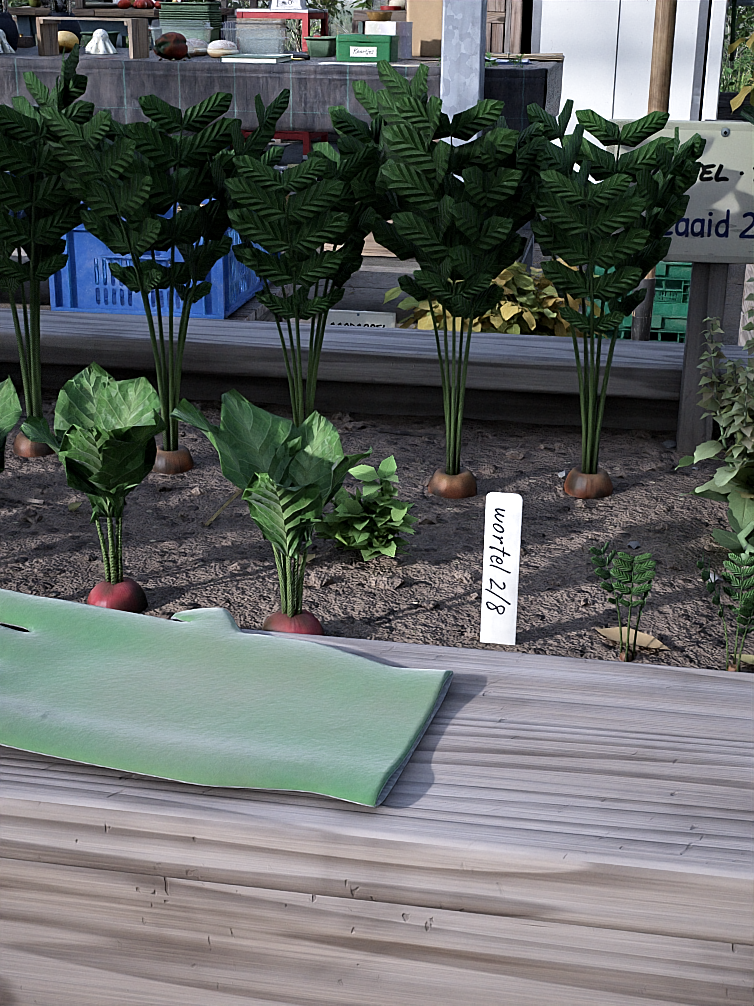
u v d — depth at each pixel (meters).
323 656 0.488
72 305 2.308
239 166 0.725
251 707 0.459
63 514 0.778
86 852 0.415
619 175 0.712
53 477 0.832
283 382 0.994
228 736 0.439
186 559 0.709
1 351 0.986
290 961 0.506
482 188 0.735
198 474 0.839
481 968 0.492
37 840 0.416
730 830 0.401
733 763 0.436
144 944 0.515
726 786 0.423
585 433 0.818
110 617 0.514
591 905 0.391
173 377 0.829
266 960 0.507
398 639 0.628
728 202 0.843
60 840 0.415
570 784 0.423
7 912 0.521
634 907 0.388
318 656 0.488
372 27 4.047
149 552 0.720
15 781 0.421
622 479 0.849
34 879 0.513
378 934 0.495
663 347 0.958
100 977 0.524
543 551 0.734
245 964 0.510
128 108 3.722
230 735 0.440
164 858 0.410
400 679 0.474
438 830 0.399
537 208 0.742
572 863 0.388
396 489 0.687
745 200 0.841
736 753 0.442
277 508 0.580
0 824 0.417
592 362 0.793
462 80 3.391
